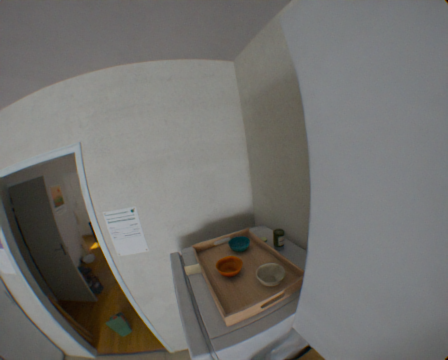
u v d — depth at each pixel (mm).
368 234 127
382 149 104
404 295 70
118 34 435
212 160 946
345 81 121
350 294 143
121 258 811
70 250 2315
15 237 981
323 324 182
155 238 878
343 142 147
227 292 446
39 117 527
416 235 73
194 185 926
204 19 483
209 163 942
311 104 175
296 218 698
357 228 142
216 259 636
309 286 224
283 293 388
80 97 622
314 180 200
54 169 2319
